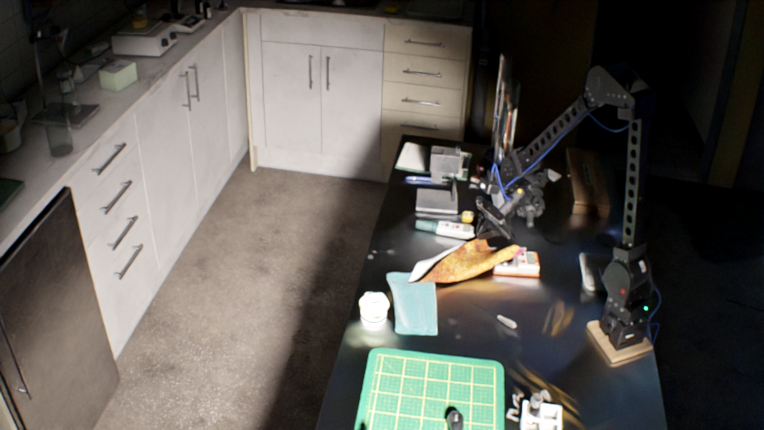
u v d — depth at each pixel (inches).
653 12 185.03
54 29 94.34
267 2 126.71
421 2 128.72
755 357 99.93
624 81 49.88
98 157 82.73
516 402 50.81
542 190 76.87
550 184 78.05
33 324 67.98
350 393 51.30
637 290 55.06
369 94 130.16
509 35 140.73
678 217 135.42
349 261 120.15
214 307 108.51
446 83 125.92
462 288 62.17
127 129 89.96
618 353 54.54
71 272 75.98
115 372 89.44
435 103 126.85
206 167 122.18
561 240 68.85
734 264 121.80
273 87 133.29
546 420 47.58
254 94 134.88
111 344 90.68
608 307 54.79
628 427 48.33
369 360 54.17
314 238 125.39
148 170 98.28
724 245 127.20
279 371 97.76
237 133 137.09
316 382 96.36
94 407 83.40
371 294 57.98
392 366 53.70
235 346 101.47
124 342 99.58
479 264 63.00
